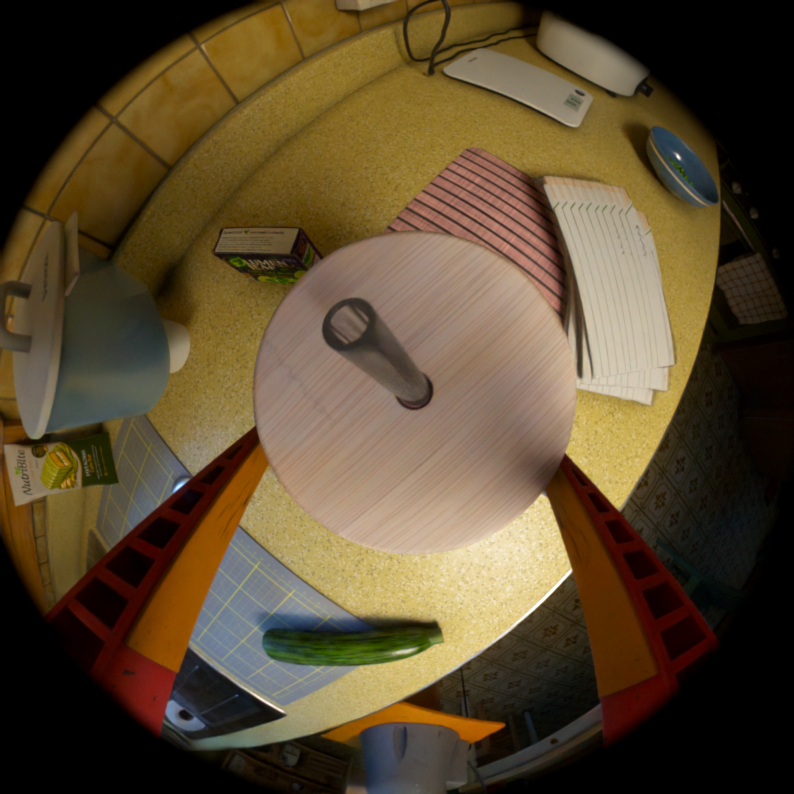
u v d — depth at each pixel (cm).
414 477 7.5
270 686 27.5
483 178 26.0
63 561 26.5
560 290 25.3
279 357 7.8
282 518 27.6
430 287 7.5
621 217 20.8
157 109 12.4
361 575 26.8
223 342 28.4
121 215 18.5
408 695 26.0
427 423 7.5
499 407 7.3
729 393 100.2
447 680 113.4
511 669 110.4
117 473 29.7
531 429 7.3
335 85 24.6
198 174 22.2
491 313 7.4
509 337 7.3
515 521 25.6
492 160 25.9
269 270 24.1
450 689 113.0
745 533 92.2
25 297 7.3
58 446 20.8
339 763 104.0
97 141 9.5
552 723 103.9
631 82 17.7
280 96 21.1
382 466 7.6
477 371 7.4
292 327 7.8
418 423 7.5
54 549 23.7
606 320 21.4
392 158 27.1
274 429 7.8
